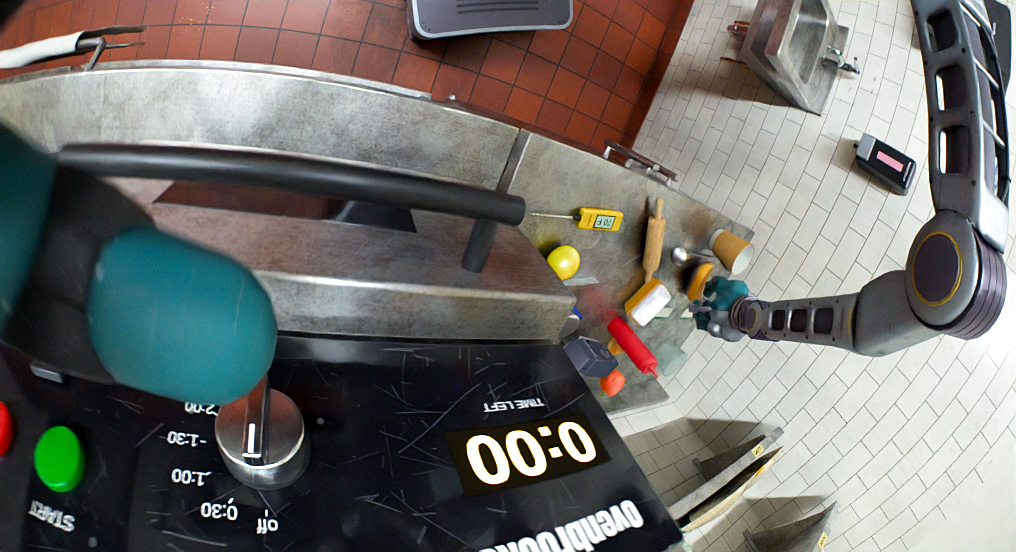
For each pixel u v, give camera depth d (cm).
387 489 13.8
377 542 11.4
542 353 26.9
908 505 35.9
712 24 111.7
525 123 107.0
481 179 55.8
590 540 14.5
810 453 73.1
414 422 17.7
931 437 36.9
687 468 96.7
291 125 39.5
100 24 40.5
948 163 12.6
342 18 92.5
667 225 78.9
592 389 113.0
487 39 116.3
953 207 12.1
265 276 17.3
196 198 19.6
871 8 46.4
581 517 15.6
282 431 11.9
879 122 57.4
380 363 20.3
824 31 61.7
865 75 57.9
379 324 22.3
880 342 22.7
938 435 34.9
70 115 18.5
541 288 27.5
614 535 15.0
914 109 44.5
